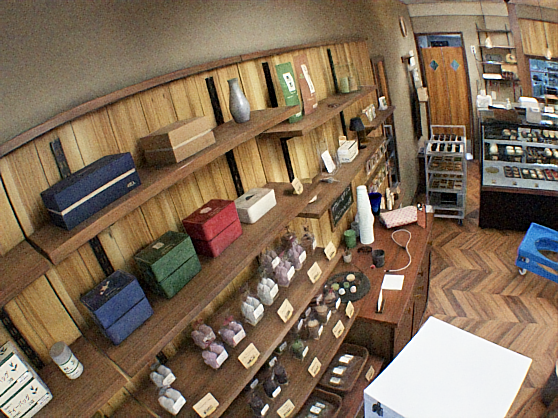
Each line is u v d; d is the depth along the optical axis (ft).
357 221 6.428
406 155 11.091
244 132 2.748
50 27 1.825
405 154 10.948
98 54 2.278
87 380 1.735
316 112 4.356
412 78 11.391
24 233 1.906
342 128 6.092
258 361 2.790
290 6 4.580
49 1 1.732
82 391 1.640
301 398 3.261
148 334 2.114
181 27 2.976
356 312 4.305
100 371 1.812
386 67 8.939
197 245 2.903
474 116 13.616
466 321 6.686
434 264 8.965
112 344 2.060
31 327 1.850
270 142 4.259
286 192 3.772
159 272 2.363
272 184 4.094
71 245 1.578
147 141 2.477
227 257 2.830
